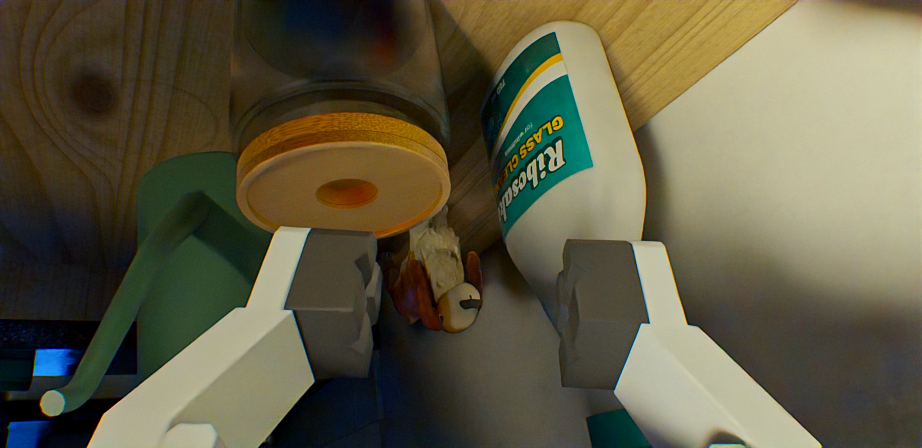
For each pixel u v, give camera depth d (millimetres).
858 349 297
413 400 739
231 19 290
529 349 542
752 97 367
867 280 297
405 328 781
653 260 84
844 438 298
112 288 710
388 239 558
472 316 408
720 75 390
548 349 518
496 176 350
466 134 417
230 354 70
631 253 85
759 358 345
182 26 289
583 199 279
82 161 374
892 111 294
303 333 80
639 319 77
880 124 299
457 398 646
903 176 287
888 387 282
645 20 337
